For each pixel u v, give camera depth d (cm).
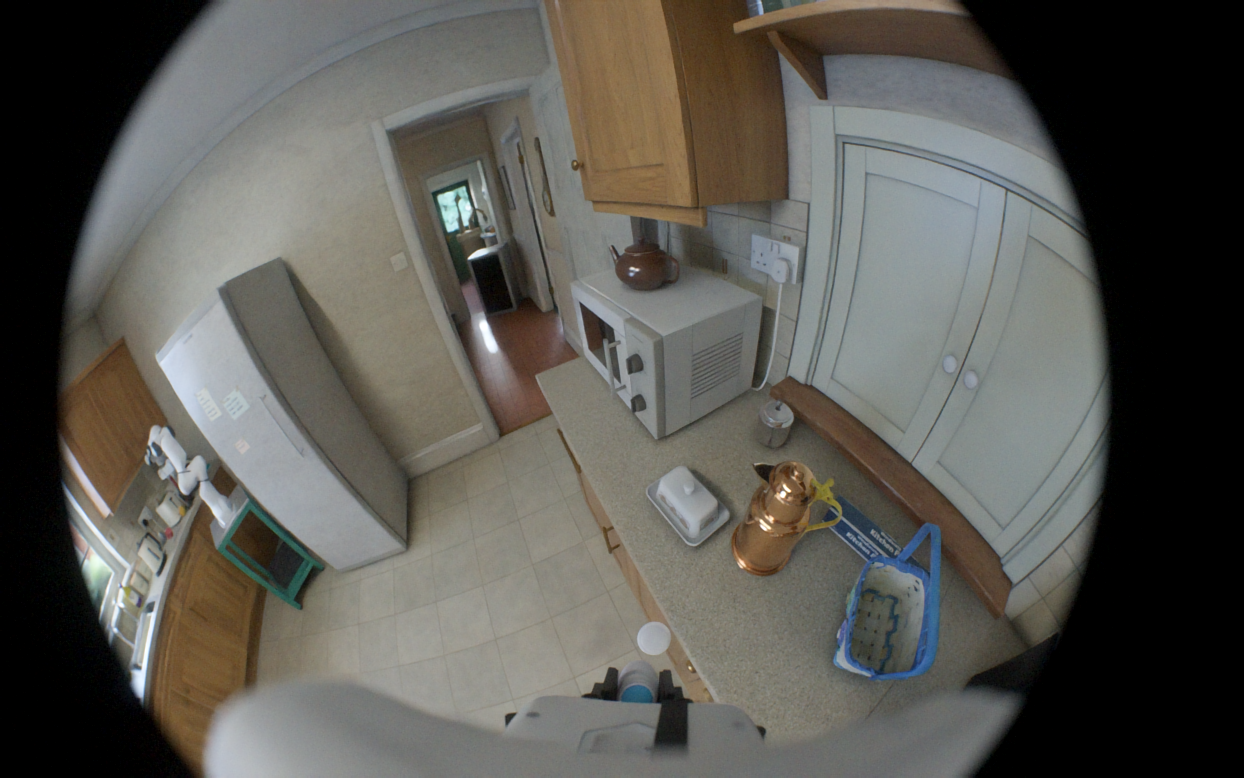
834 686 26.8
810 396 66.9
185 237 61.7
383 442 189.3
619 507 65.4
